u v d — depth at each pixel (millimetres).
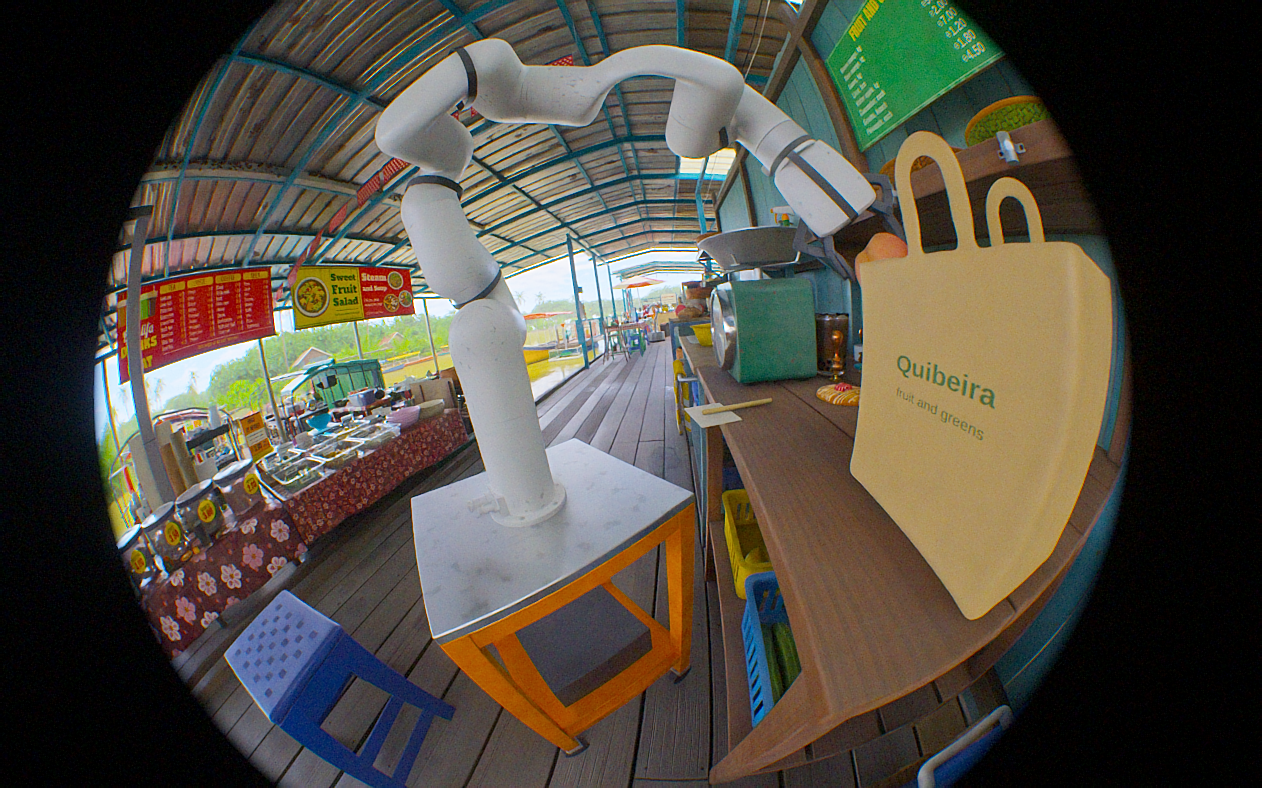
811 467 256
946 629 60
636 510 400
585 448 628
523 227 4576
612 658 458
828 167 228
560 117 265
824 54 457
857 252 605
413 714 419
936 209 253
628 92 1784
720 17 800
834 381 495
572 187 3628
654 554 1122
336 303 2615
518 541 358
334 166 1327
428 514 425
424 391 2702
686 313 2055
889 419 170
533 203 3679
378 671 349
